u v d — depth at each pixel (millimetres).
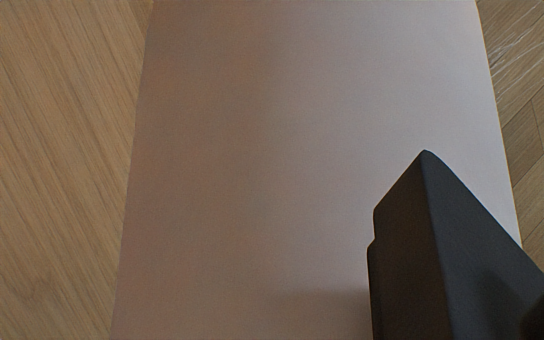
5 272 411
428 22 102
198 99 94
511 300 57
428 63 96
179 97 98
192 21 107
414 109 88
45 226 416
